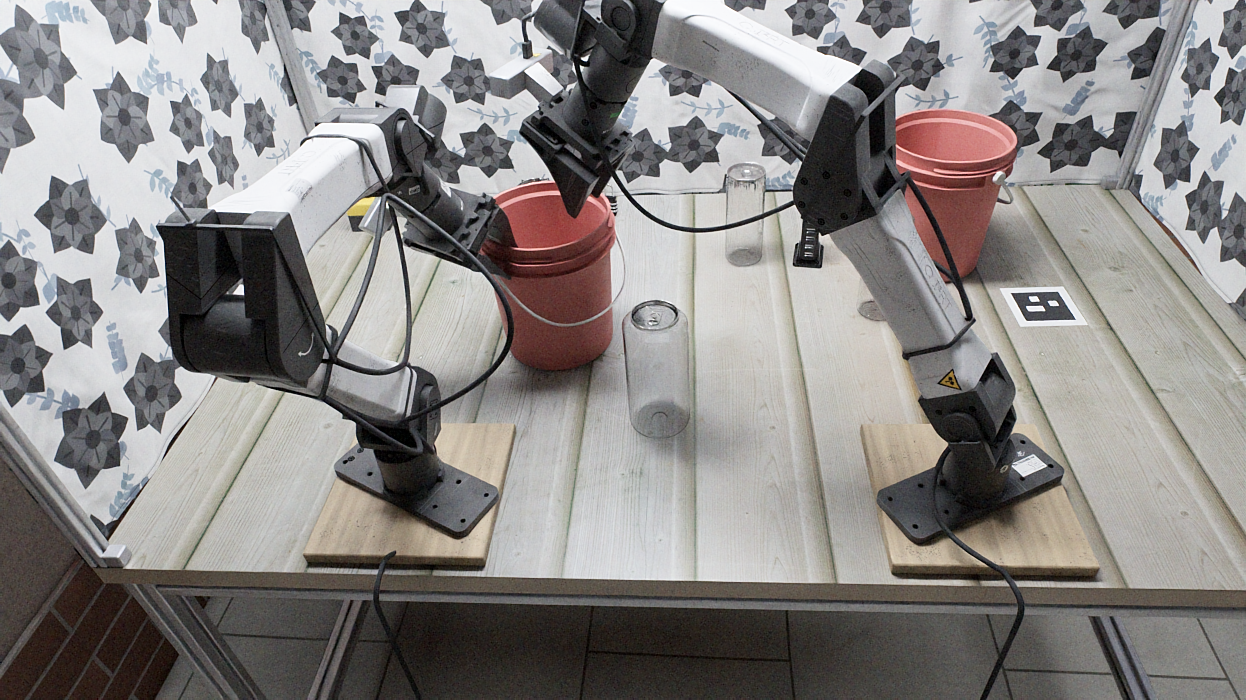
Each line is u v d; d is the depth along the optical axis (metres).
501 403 1.037
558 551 0.853
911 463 0.894
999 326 1.090
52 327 0.829
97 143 0.902
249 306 0.570
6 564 1.261
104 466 0.906
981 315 1.111
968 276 1.183
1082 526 0.833
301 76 1.317
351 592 0.892
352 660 1.626
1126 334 1.061
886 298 0.762
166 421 1.016
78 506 0.834
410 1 1.252
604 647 1.612
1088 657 1.529
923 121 1.174
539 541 0.865
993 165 1.053
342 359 0.698
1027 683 1.498
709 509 0.883
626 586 0.829
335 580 0.859
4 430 0.745
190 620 0.976
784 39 0.713
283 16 1.265
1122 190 1.341
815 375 1.039
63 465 0.848
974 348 0.768
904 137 1.177
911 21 1.219
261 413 1.053
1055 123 1.303
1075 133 1.314
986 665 1.530
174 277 0.578
